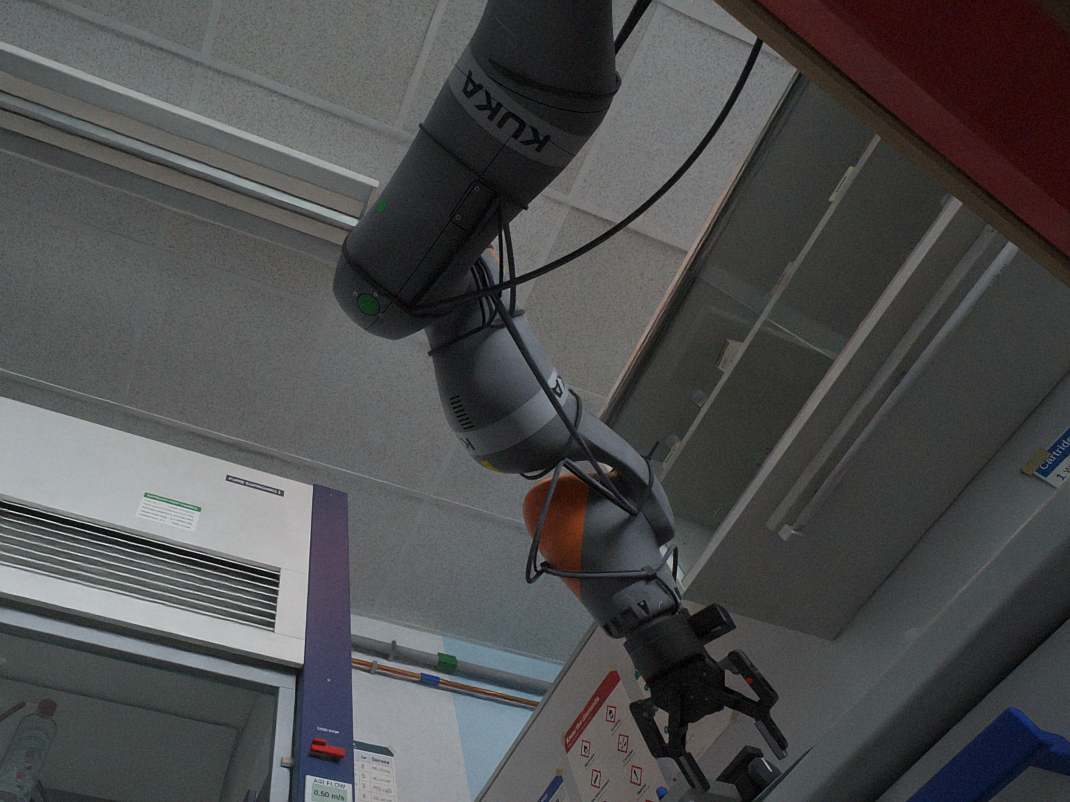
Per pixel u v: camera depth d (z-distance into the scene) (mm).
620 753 1719
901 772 460
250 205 2219
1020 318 999
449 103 616
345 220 2243
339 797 1251
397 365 2526
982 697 430
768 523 1137
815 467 1081
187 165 2150
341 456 2685
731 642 1492
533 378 756
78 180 2207
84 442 1914
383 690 2714
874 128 236
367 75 2103
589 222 2321
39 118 2083
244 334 2454
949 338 963
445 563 2930
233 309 2413
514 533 2874
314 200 2219
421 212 636
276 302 2407
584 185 2267
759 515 1138
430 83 2118
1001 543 1057
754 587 1206
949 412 1064
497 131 595
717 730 1457
